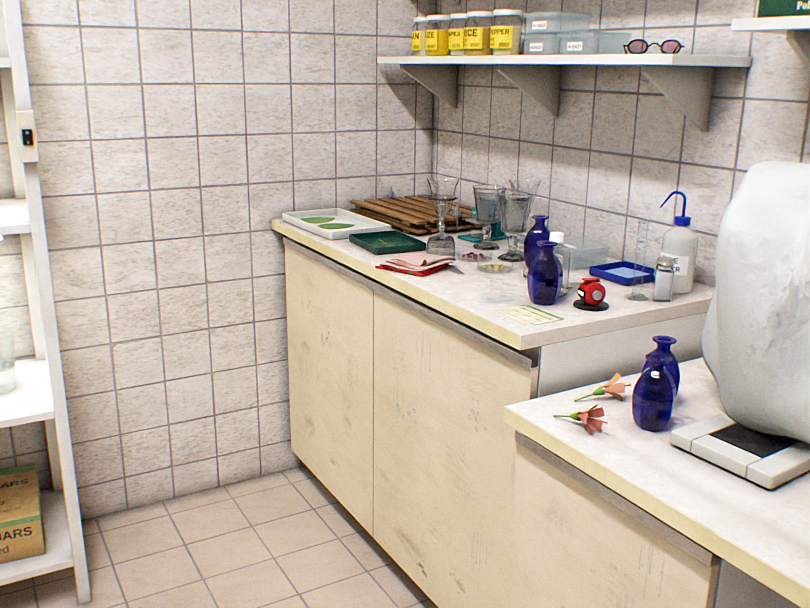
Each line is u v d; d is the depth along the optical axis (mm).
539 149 2230
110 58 2132
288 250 2474
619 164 1970
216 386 2542
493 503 1642
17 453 2277
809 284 1076
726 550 1021
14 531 1976
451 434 1753
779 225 1110
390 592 2120
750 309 1120
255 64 2337
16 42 1649
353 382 2177
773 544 1008
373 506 2173
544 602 1445
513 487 1570
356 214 2449
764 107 1599
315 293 2329
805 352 1114
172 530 2389
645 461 1222
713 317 1367
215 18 2244
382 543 2153
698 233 1788
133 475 2478
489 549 1679
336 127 2520
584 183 2090
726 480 1167
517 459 1460
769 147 1602
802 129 1534
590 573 1319
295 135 2457
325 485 2468
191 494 2591
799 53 1356
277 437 2705
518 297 1666
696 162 1765
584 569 1331
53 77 2074
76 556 2009
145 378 2415
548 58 1795
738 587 1135
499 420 1582
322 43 2423
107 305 2301
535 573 1457
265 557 2265
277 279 2553
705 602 1106
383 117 2594
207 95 2289
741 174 1668
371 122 2577
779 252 1088
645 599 1211
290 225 2389
